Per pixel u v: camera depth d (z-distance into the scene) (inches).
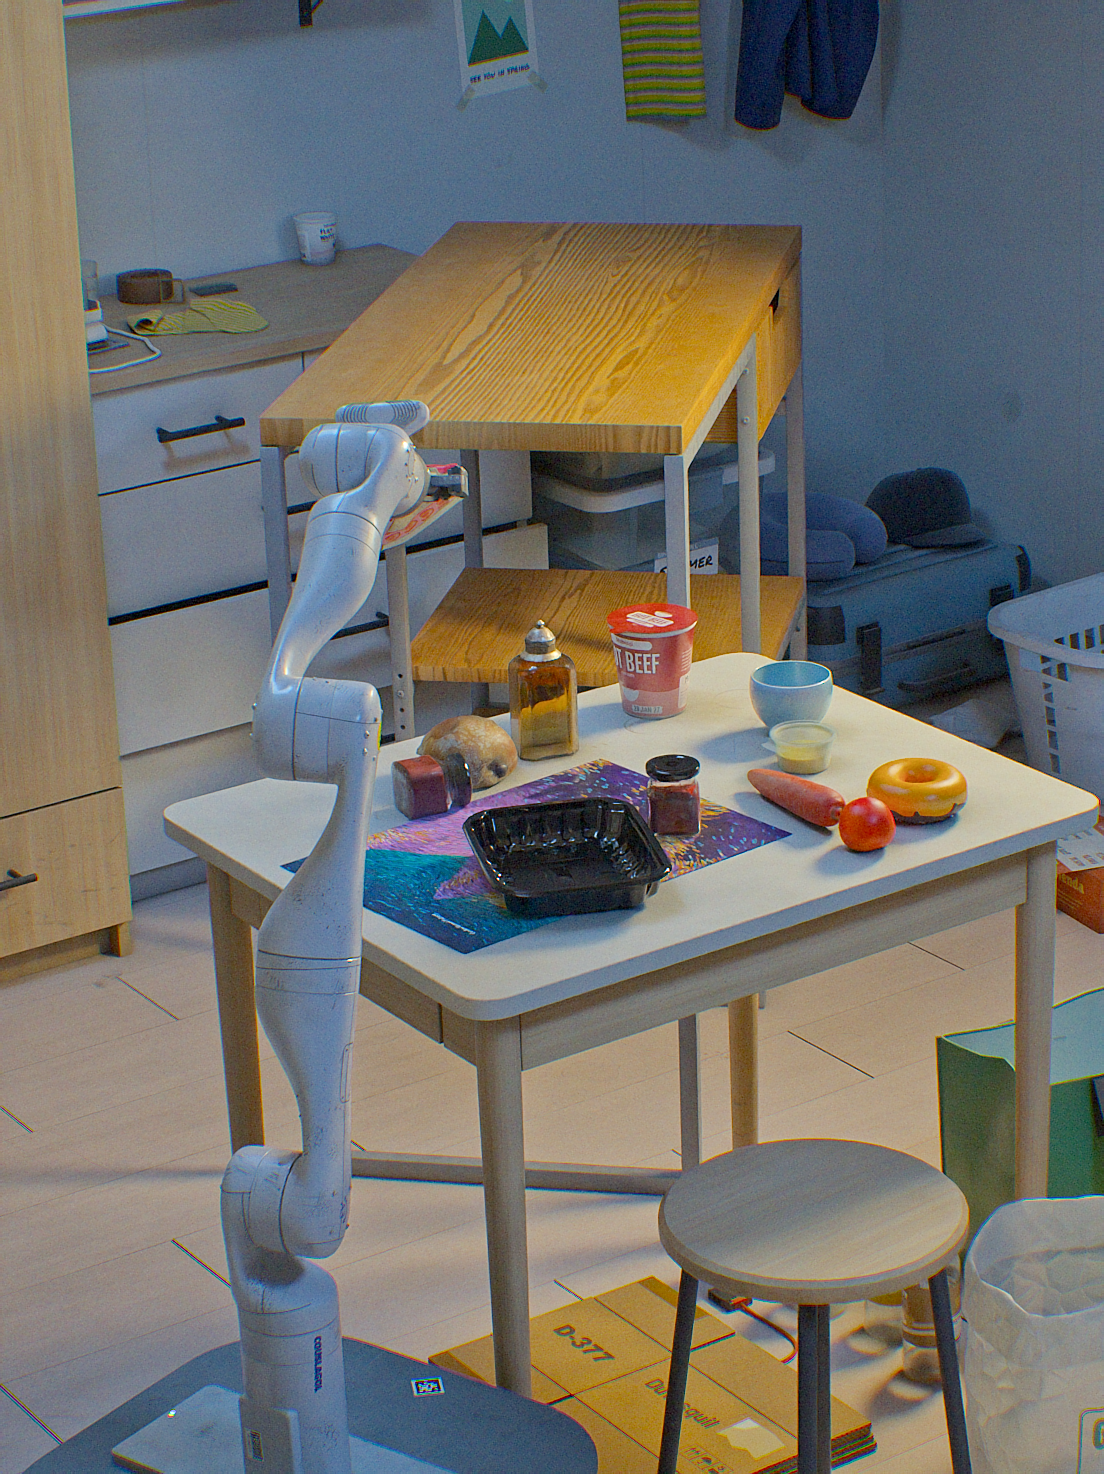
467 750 147.13
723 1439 150.66
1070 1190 159.32
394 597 188.95
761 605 198.60
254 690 206.99
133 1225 172.56
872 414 253.70
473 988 129.48
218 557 204.92
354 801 122.56
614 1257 168.32
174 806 147.01
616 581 203.35
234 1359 137.49
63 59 183.82
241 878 141.35
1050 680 217.30
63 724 195.10
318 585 126.12
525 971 130.73
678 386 166.07
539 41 228.60
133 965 201.38
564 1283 166.13
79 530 192.32
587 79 231.59
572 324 177.70
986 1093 161.38
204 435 202.11
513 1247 134.13
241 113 217.48
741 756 150.32
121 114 212.72
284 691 122.69
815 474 252.17
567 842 141.80
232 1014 148.74
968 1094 162.38
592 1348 158.22
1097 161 229.61
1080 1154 158.86
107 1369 159.79
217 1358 137.59
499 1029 130.79
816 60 236.21
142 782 206.15
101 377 196.77
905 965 198.20
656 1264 167.56
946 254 244.45
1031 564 244.74
